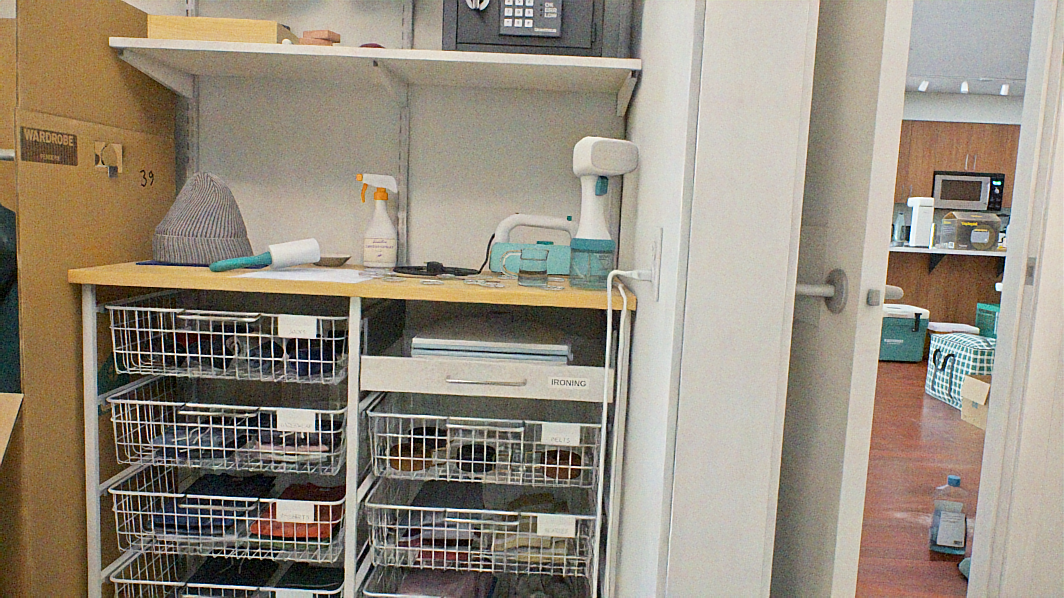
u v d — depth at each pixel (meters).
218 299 1.866
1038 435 1.842
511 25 1.478
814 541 1.078
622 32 1.773
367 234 1.740
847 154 1.023
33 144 1.301
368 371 1.421
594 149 1.385
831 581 1.019
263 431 1.584
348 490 1.459
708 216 0.885
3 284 1.642
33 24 1.281
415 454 1.518
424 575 1.692
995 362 1.956
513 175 1.816
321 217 1.838
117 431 1.601
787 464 1.205
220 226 1.604
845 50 1.042
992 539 1.927
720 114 0.872
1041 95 1.804
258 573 1.774
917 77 7.382
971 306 6.274
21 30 1.254
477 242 1.835
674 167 0.949
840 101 1.051
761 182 0.879
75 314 1.439
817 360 1.092
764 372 0.904
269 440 1.526
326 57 1.494
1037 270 1.812
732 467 0.918
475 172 1.817
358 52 1.470
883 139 0.952
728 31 0.861
